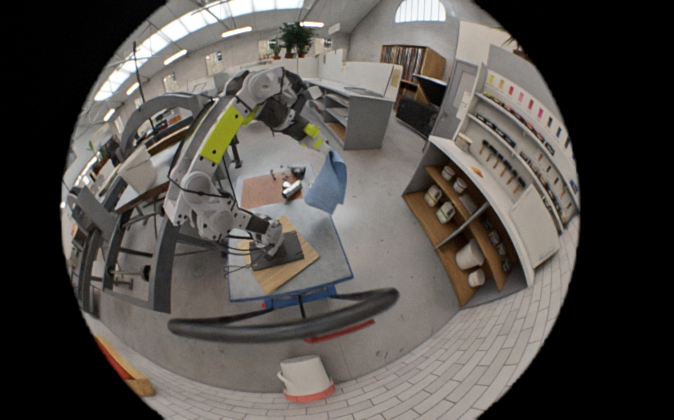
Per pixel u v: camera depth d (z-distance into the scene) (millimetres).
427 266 1122
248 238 421
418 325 801
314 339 168
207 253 1126
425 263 1142
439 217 1394
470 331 404
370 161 2072
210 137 145
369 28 3626
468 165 760
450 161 1297
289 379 447
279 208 701
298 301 768
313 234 624
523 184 397
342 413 230
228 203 231
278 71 175
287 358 684
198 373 399
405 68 3034
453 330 574
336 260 558
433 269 1098
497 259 618
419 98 3270
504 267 527
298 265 530
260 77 153
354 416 190
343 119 2080
